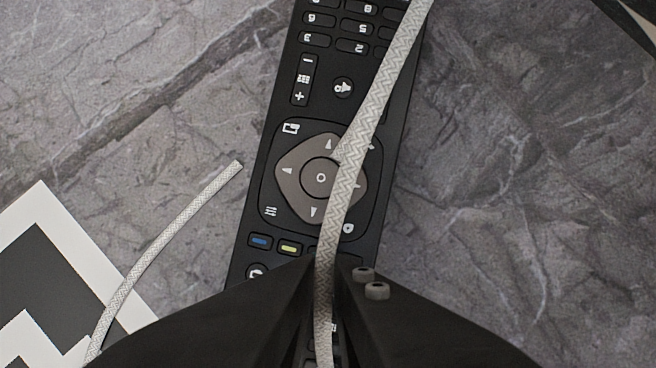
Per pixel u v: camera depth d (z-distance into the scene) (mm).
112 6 222
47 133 214
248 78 217
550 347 201
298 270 112
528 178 210
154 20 221
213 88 216
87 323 203
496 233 207
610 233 207
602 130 213
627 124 213
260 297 93
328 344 130
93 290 205
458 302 203
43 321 203
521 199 209
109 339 202
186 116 215
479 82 216
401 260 206
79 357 201
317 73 194
